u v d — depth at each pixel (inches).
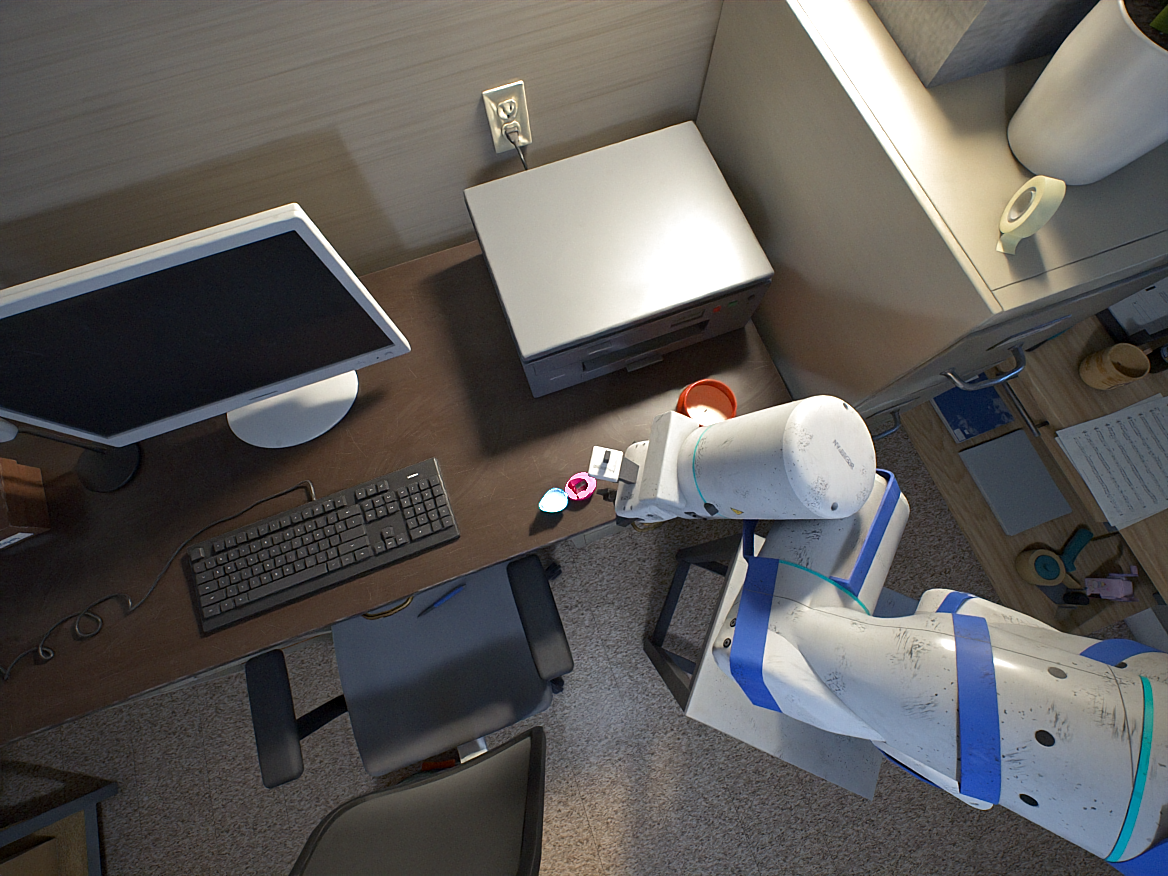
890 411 39.70
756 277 29.41
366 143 30.63
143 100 24.58
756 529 68.47
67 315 20.72
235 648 30.58
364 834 34.03
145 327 22.78
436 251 41.43
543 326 28.74
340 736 62.38
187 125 26.28
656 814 59.60
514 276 29.66
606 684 63.51
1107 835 9.62
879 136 21.79
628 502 23.24
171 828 59.98
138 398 27.29
